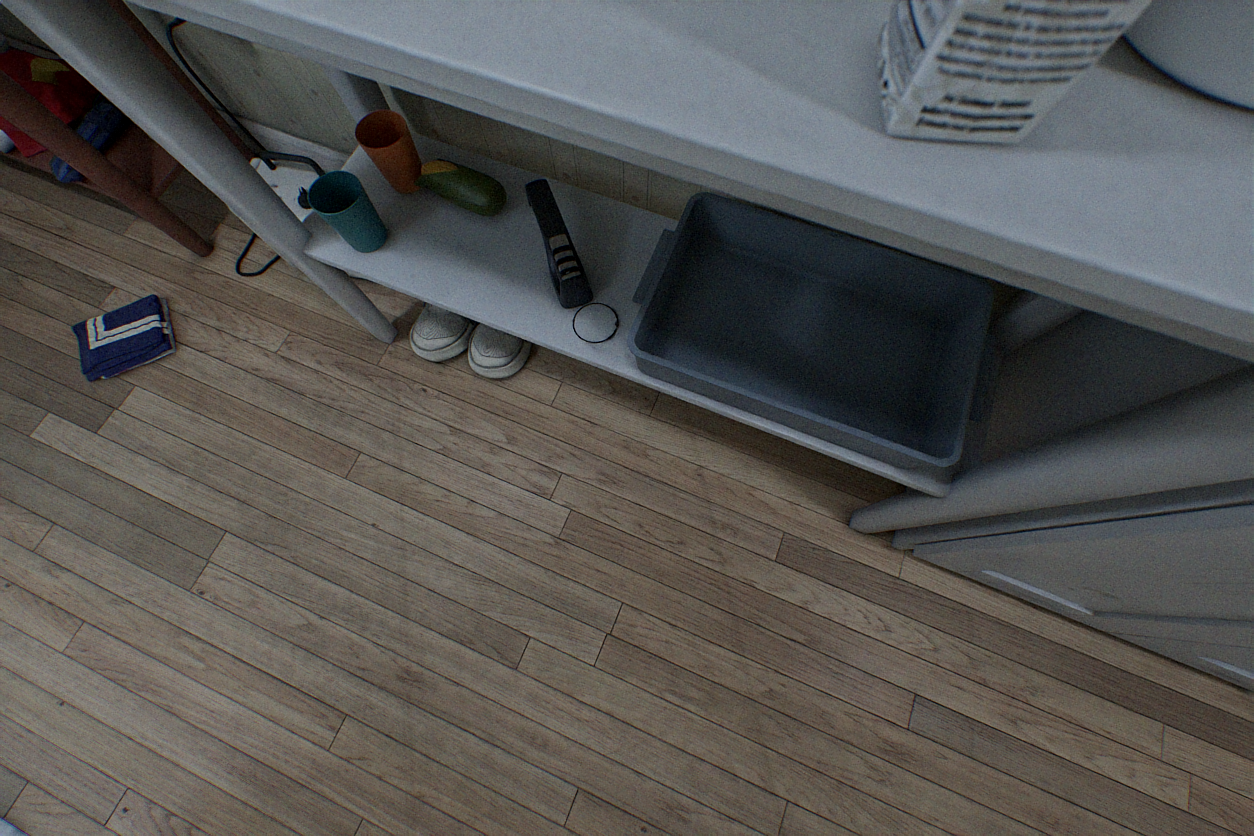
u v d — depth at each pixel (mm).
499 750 870
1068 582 715
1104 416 584
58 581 967
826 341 738
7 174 1278
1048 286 311
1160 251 240
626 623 930
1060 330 721
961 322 703
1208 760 852
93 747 879
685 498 1000
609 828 834
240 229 1216
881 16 291
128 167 1064
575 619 934
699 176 342
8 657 926
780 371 724
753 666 905
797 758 860
